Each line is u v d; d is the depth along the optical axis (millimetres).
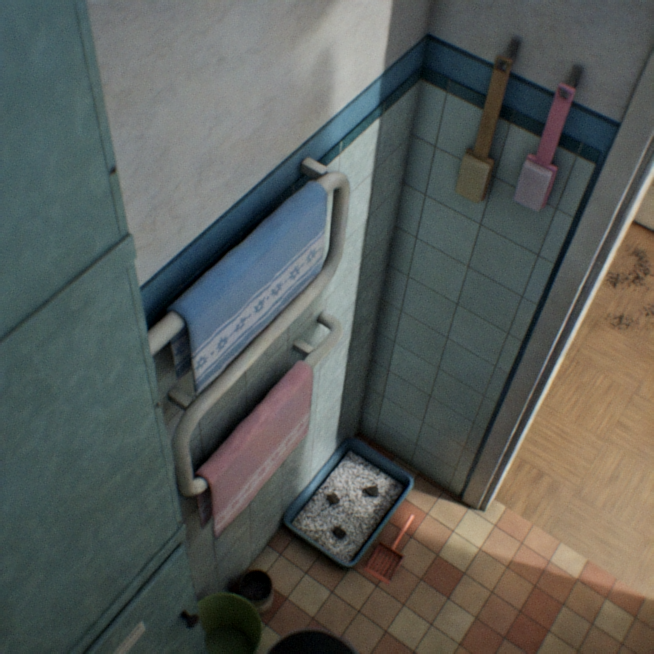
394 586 2709
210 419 1815
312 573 2718
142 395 1042
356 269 2107
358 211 1915
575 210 1804
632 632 2669
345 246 1960
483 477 2713
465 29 1683
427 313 2341
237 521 2359
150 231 1262
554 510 2895
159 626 1526
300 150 1535
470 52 1711
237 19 1172
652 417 3136
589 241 1829
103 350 913
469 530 2835
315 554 2755
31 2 596
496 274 2076
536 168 1735
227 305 1409
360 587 2700
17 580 1017
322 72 1454
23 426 859
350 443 2913
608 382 3215
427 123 1893
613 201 1725
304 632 2348
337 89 1533
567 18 1539
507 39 1641
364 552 2675
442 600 2692
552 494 2930
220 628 2590
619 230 1777
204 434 1830
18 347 776
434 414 2654
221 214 1414
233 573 2602
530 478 2961
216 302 1371
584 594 2731
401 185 2067
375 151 1817
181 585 1511
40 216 719
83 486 1035
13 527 946
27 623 1100
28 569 1026
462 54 1726
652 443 3072
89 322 863
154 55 1066
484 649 2611
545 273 1976
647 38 1475
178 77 1129
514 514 2878
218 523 1946
